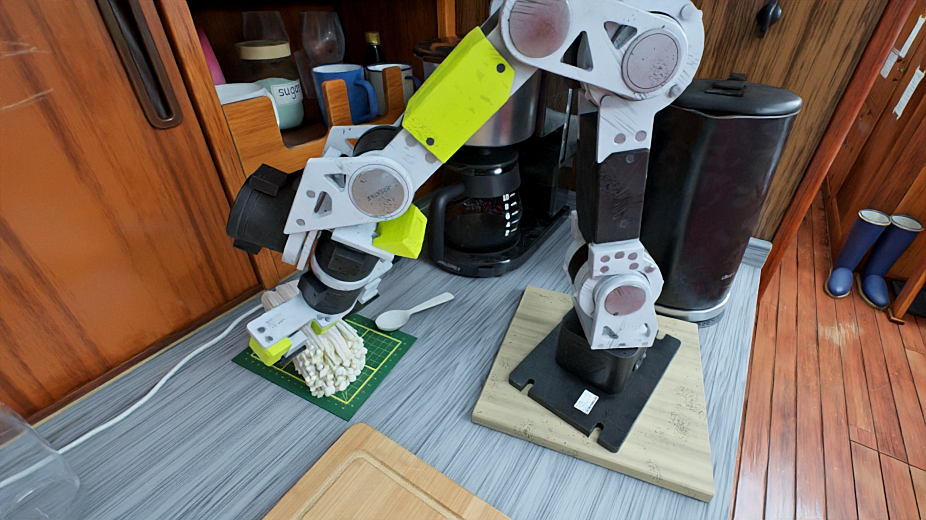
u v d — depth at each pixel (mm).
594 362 420
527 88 500
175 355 502
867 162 2276
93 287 430
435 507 342
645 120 288
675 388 445
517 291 606
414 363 493
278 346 366
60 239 396
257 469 387
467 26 756
